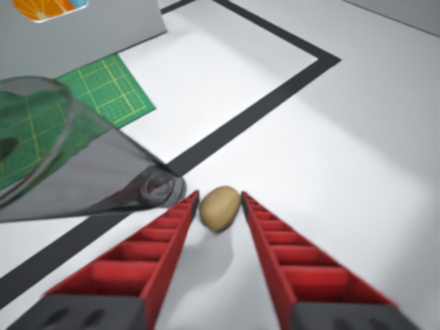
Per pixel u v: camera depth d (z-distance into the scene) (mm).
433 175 172
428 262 140
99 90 244
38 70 240
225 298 135
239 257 147
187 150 197
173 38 301
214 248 151
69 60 253
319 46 274
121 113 223
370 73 242
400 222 154
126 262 56
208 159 191
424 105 212
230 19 322
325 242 149
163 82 251
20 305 138
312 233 153
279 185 174
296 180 176
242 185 175
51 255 153
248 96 231
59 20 214
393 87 228
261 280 139
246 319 128
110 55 281
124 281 56
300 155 188
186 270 144
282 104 222
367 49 266
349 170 178
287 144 195
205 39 296
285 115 214
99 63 273
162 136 207
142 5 255
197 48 285
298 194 169
